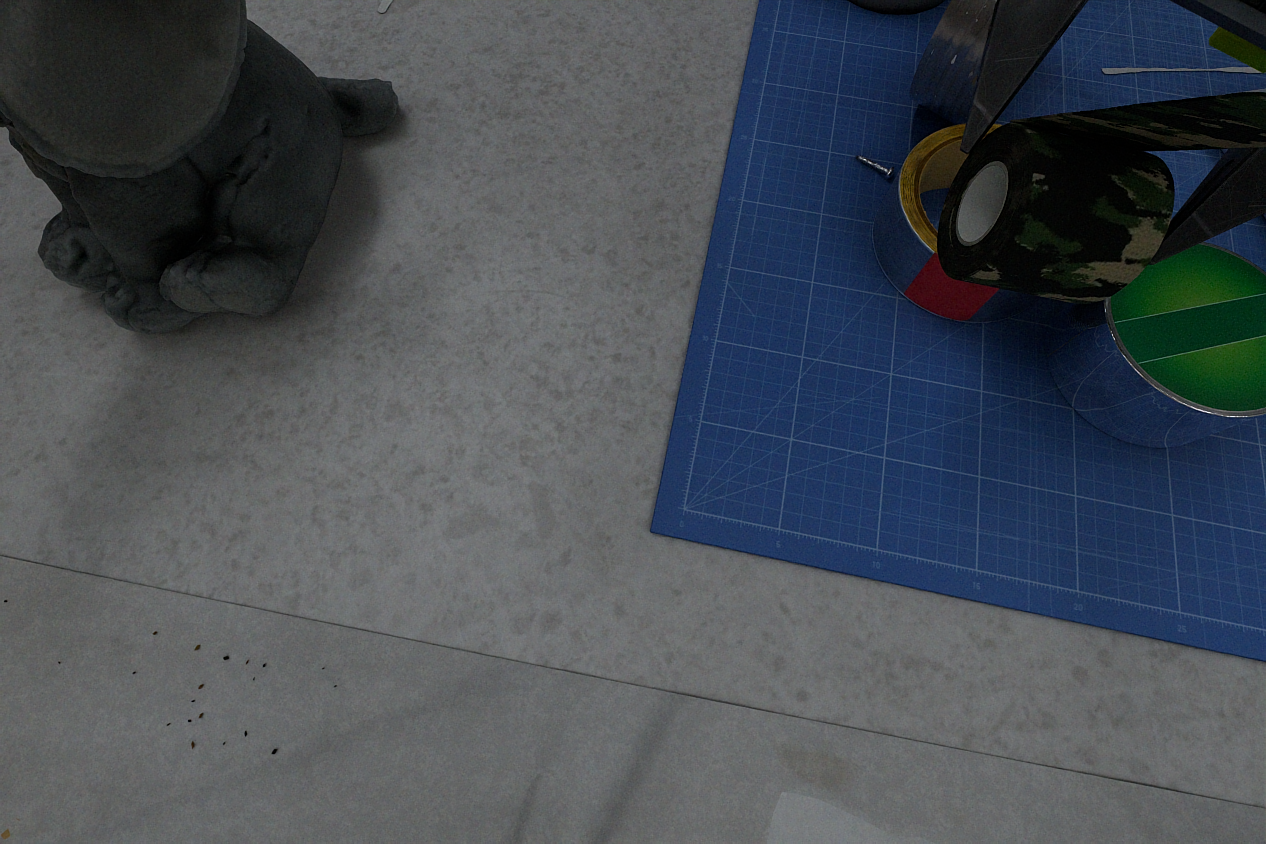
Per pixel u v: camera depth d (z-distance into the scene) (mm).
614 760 286
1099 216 199
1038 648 303
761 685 298
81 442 338
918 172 345
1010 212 204
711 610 309
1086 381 327
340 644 302
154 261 316
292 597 311
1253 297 311
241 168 311
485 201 393
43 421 342
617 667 300
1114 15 446
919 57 431
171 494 328
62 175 281
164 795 281
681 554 318
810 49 433
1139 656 302
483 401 347
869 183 394
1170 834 275
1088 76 426
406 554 318
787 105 416
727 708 293
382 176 399
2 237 383
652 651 303
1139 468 331
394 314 365
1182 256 319
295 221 342
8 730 289
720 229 382
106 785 282
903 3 437
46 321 363
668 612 309
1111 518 322
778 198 390
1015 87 210
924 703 295
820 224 384
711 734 289
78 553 318
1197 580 311
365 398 347
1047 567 314
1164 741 289
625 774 284
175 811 278
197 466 334
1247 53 213
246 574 315
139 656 300
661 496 326
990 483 328
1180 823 277
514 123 414
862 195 391
